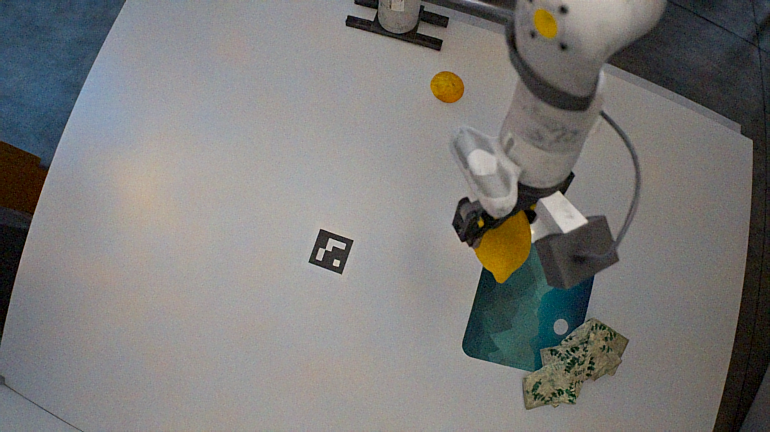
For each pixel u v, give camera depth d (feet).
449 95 2.905
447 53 3.062
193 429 2.557
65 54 5.730
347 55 3.040
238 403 2.602
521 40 0.841
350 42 3.059
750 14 6.264
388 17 2.821
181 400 2.590
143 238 2.773
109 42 3.038
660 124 3.023
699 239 2.868
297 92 2.980
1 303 3.287
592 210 2.884
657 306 2.772
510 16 0.894
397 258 2.796
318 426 2.593
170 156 2.879
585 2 0.636
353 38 3.066
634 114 3.028
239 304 2.718
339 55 3.038
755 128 5.812
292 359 2.666
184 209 2.817
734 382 5.070
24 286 2.677
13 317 2.630
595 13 0.639
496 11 0.915
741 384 5.064
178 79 2.985
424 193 2.875
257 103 2.960
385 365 2.675
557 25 0.691
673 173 2.954
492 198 1.103
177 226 2.795
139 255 2.752
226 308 2.710
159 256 2.756
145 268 2.738
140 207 2.811
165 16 3.083
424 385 2.657
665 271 2.819
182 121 2.927
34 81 5.643
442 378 2.667
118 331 2.654
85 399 2.554
